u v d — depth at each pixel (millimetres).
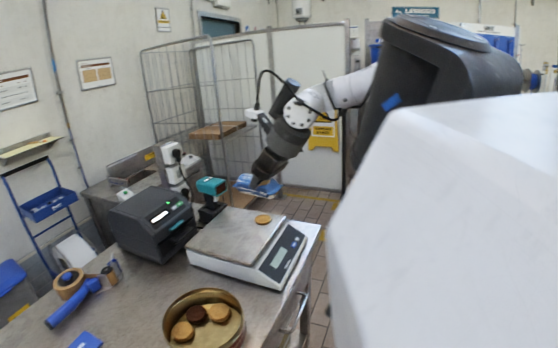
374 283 71
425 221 67
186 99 2782
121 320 598
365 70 480
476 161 61
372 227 86
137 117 2217
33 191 1437
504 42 2095
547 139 59
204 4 2778
